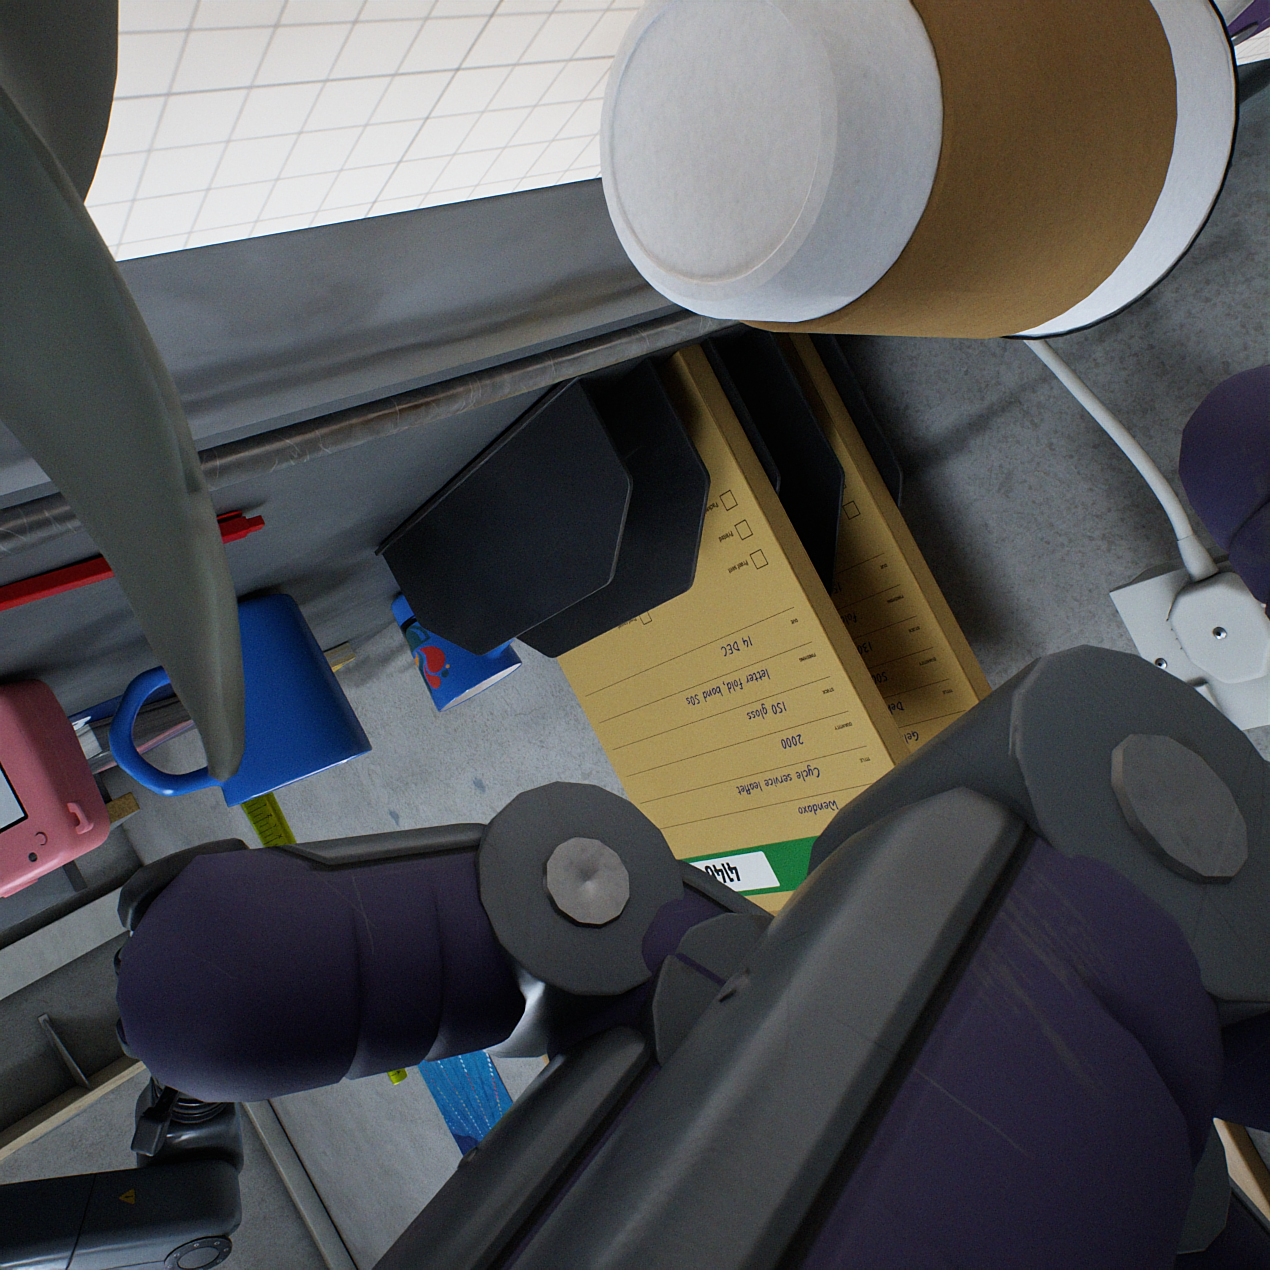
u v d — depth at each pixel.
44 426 0.054
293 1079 0.083
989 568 0.698
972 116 0.136
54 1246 0.759
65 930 2.587
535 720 1.161
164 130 0.127
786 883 0.659
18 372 0.052
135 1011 0.080
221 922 0.080
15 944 2.525
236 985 0.079
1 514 0.183
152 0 0.107
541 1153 0.081
